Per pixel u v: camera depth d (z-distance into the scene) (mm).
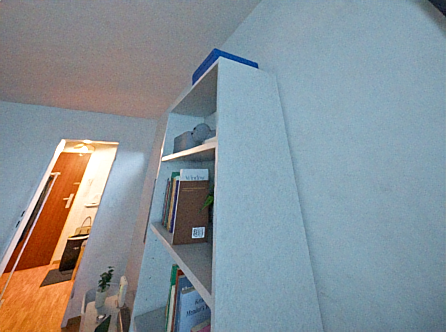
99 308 1574
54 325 2014
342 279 412
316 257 470
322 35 647
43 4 1133
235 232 407
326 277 440
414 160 364
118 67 1813
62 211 3749
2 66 1771
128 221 2671
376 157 419
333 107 540
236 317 339
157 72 1912
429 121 361
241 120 570
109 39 1435
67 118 2878
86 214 3750
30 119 2652
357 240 408
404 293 330
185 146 881
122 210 2695
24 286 2729
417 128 373
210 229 773
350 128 484
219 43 1496
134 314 733
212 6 1162
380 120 431
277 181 531
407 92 402
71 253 3236
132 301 1655
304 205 536
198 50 1578
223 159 476
